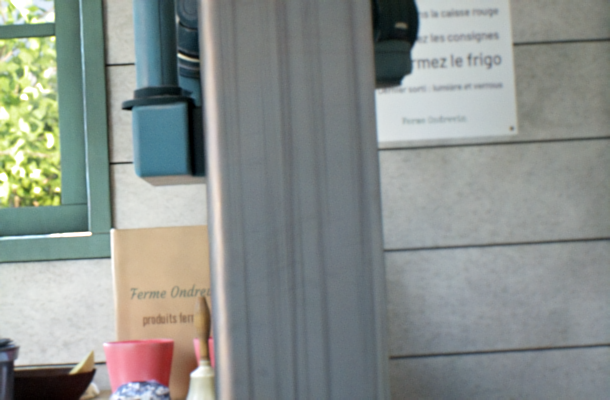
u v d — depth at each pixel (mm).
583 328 2730
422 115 2773
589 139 2772
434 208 2762
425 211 2763
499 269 2747
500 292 2744
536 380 2729
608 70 2760
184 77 2291
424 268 2755
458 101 2771
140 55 1837
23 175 15080
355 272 1732
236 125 1760
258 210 1750
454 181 2764
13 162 14714
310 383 1730
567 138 2756
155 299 2519
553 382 2727
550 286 2739
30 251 2788
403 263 2758
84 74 2804
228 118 1761
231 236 1752
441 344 2744
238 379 1740
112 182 2801
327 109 1748
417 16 1997
